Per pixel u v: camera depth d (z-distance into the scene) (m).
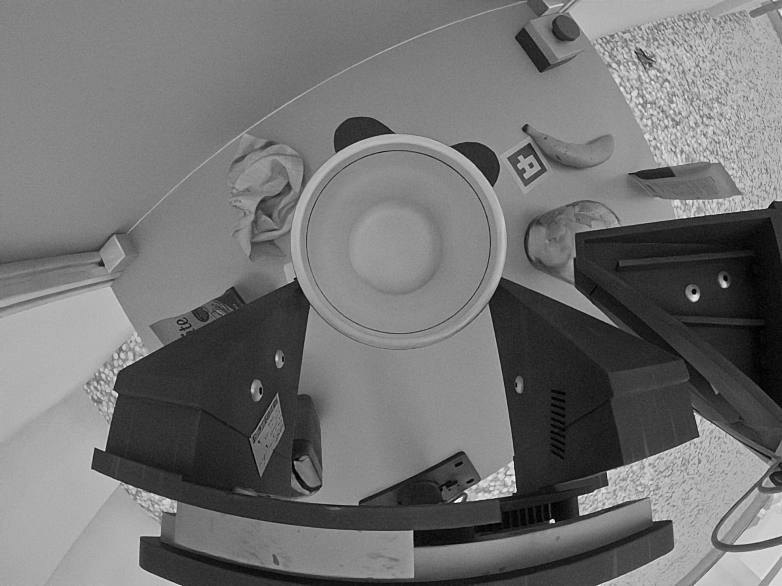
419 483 0.446
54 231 0.217
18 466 0.529
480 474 0.476
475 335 0.436
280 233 0.355
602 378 0.058
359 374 0.428
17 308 0.187
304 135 0.376
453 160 0.123
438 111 0.387
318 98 0.370
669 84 1.167
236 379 0.072
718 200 1.304
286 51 0.258
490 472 0.478
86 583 0.571
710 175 0.268
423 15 0.315
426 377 0.438
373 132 0.382
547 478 0.078
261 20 0.193
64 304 0.410
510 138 0.401
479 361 0.443
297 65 0.295
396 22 0.306
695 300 0.077
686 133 1.219
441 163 0.131
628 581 1.933
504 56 0.382
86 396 1.095
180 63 0.180
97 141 0.181
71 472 0.772
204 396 0.057
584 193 0.423
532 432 0.092
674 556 2.053
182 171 0.345
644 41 1.117
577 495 0.063
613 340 0.071
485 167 0.402
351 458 0.447
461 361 0.440
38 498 0.536
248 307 0.104
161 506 1.236
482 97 0.389
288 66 0.287
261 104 0.330
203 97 0.244
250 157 0.366
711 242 0.077
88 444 0.951
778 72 1.262
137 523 1.121
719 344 0.069
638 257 0.091
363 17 0.266
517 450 0.103
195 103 0.243
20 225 0.161
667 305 0.082
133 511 1.156
